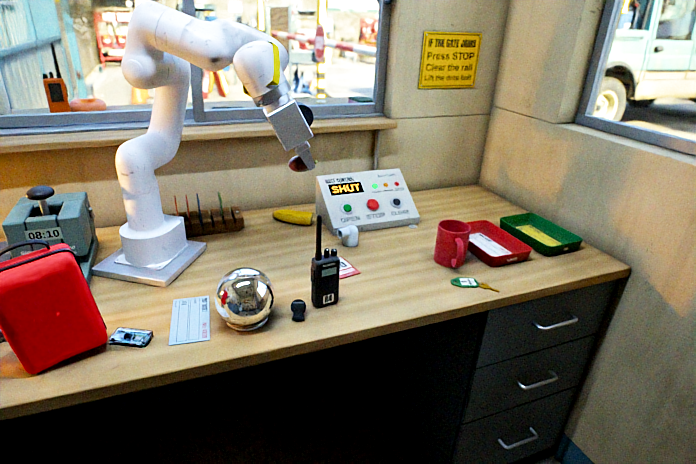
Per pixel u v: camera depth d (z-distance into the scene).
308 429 1.560
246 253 1.145
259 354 0.816
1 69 3.601
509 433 1.311
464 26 1.400
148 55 0.844
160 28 0.804
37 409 0.701
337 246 1.196
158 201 1.019
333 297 0.944
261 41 0.817
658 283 1.083
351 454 1.474
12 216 0.951
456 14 1.374
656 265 1.082
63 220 0.957
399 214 1.318
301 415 1.615
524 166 1.454
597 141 1.192
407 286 1.028
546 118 1.343
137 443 1.483
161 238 1.022
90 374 0.747
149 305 0.930
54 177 1.162
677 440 1.083
